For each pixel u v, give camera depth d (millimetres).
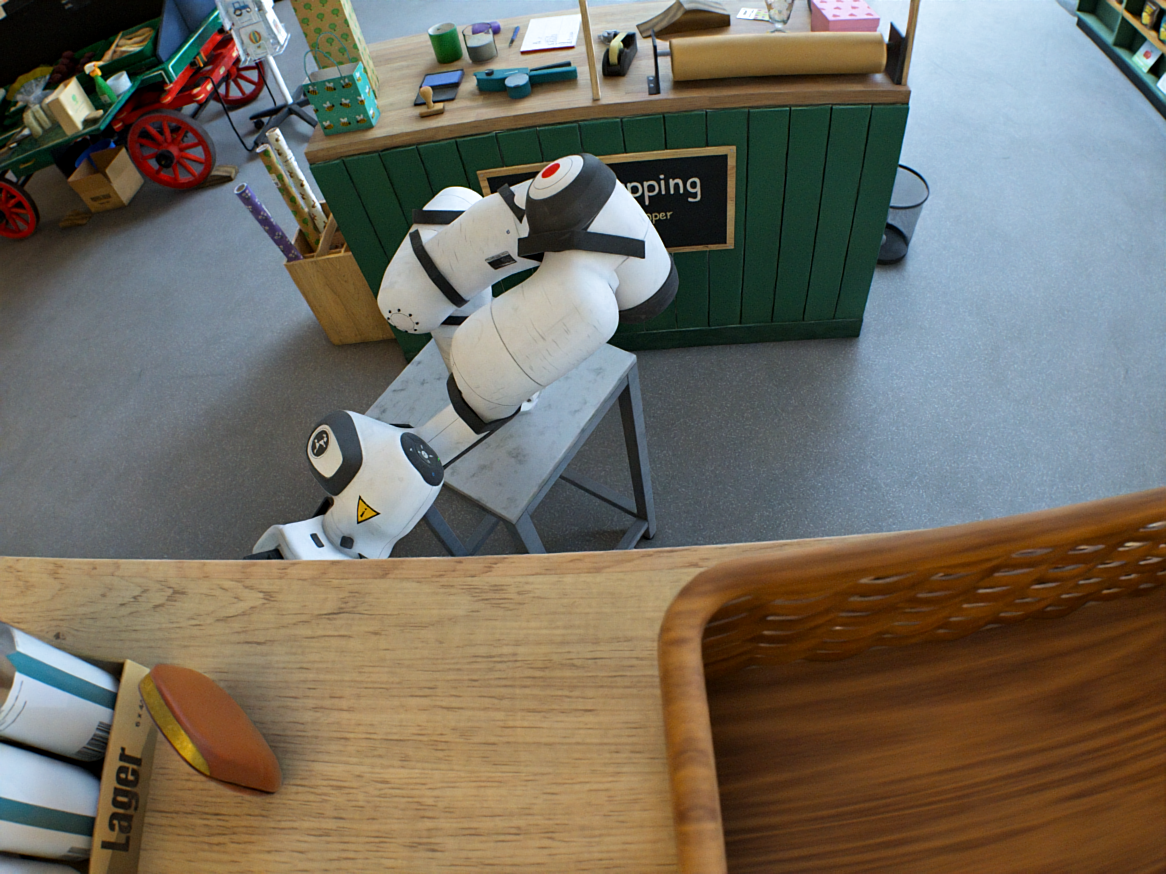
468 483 1167
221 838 361
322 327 2394
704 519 1912
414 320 919
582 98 1541
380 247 1879
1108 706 326
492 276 913
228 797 376
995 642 360
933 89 2921
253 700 410
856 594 277
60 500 2281
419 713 395
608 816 351
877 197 1700
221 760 320
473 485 1164
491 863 343
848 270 1932
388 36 3952
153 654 435
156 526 2150
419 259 895
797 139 1566
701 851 202
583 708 385
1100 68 2973
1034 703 337
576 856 341
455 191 990
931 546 246
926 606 300
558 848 344
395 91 1702
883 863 308
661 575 423
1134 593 352
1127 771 304
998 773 321
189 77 2986
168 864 353
